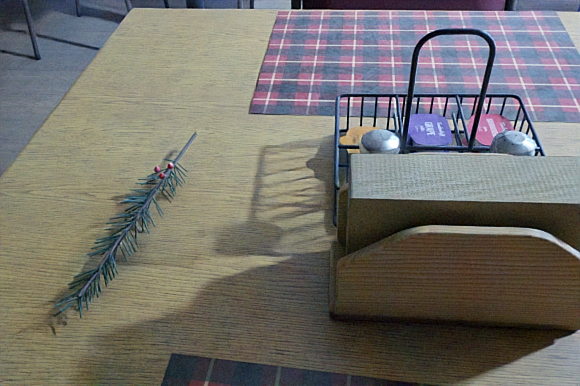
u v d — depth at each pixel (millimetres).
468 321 415
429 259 365
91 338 431
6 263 495
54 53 2409
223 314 441
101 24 2600
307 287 455
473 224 364
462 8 1073
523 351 401
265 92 679
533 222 357
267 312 439
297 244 491
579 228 357
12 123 2019
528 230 344
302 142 602
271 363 406
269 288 457
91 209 542
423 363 399
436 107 633
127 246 502
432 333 416
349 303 407
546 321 399
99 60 768
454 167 375
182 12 869
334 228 503
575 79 659
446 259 363
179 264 482
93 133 638
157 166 540
